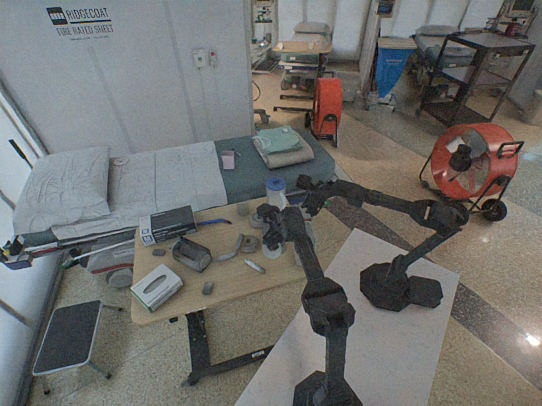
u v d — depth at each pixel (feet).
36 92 6.522
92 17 5.944
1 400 4.353
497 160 6.717
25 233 4.542
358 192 2.842
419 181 9.361
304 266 2.278
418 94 15.057
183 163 6.110
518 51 9.515
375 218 8.095
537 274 6.606
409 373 2.842
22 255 4.856
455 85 13.463
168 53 6.816
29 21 5.685
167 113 7.777
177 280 3.383
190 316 4.837
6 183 5.660
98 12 5.920
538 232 7.585
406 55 11.839
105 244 5.924
